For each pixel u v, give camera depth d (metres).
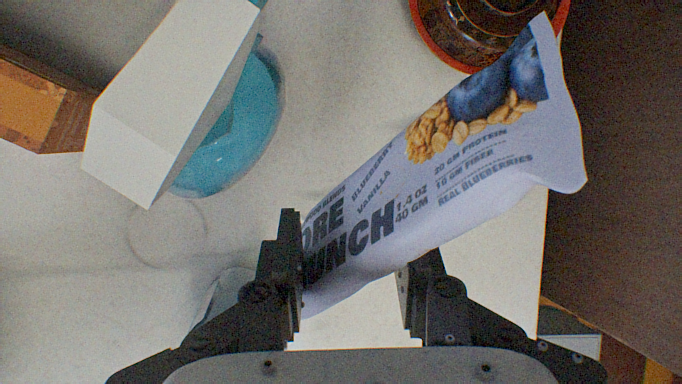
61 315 0.388
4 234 0.375
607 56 0.437
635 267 0.398
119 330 0.395
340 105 0.398
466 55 0.349
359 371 0.118
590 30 0.462
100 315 0.392
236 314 0.152
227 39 0.139
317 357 0.122
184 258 0.395
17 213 0.375
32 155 0.371
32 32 0.362
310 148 0.398
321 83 0.394
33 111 0.250
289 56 0.388
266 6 0.381
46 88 0.250
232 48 0.140
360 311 0.420
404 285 0.170
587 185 0.461
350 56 0.394
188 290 0.399
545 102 0.131
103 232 0.385
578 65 0.479
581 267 0.468
